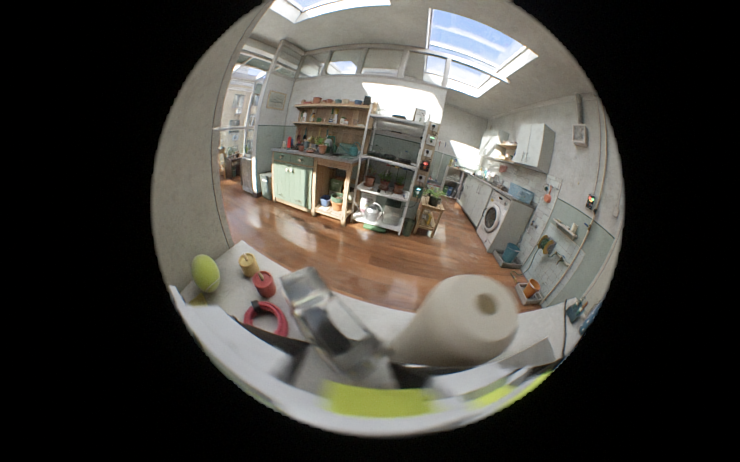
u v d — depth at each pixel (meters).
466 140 4.076
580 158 0.721
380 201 2.358
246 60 1.218
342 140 2.097
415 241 1.977
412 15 0.757
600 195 0.399
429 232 2.268
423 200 2.142
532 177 1.780
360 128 1.983
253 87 2.420
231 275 0.161
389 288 1.210
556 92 0.777
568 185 0.980
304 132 2.130
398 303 1.075
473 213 2.826
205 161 0.125
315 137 2.136
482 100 2.623
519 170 2.138
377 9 0.697
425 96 1.738
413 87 1.716
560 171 1.137
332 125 2.037
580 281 0.471
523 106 1.844
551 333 0.104
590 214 0.562
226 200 1.617
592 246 0.448
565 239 0.922
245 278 0.175
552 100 1.006
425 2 0.488
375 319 0.197
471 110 3.592
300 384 0.065
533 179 1.751
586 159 0.611
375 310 0.213
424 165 1.753
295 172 1.781
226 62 0.065
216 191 0.167
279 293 0.185
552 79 0.626
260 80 2.479
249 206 1.722
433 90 1.686
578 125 0.594
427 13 0.669
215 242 0.168
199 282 0.078
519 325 0.167
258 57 1.316
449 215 3.085
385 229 2.055
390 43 1.470
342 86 1.830
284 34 0.885
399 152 2.069
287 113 2.076
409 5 0.583
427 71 2.572
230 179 2.325
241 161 1.848
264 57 1.458
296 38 1.103
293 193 1.894
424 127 1.756
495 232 1.936
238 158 2.355
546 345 0.078
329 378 0.089
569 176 0.959
